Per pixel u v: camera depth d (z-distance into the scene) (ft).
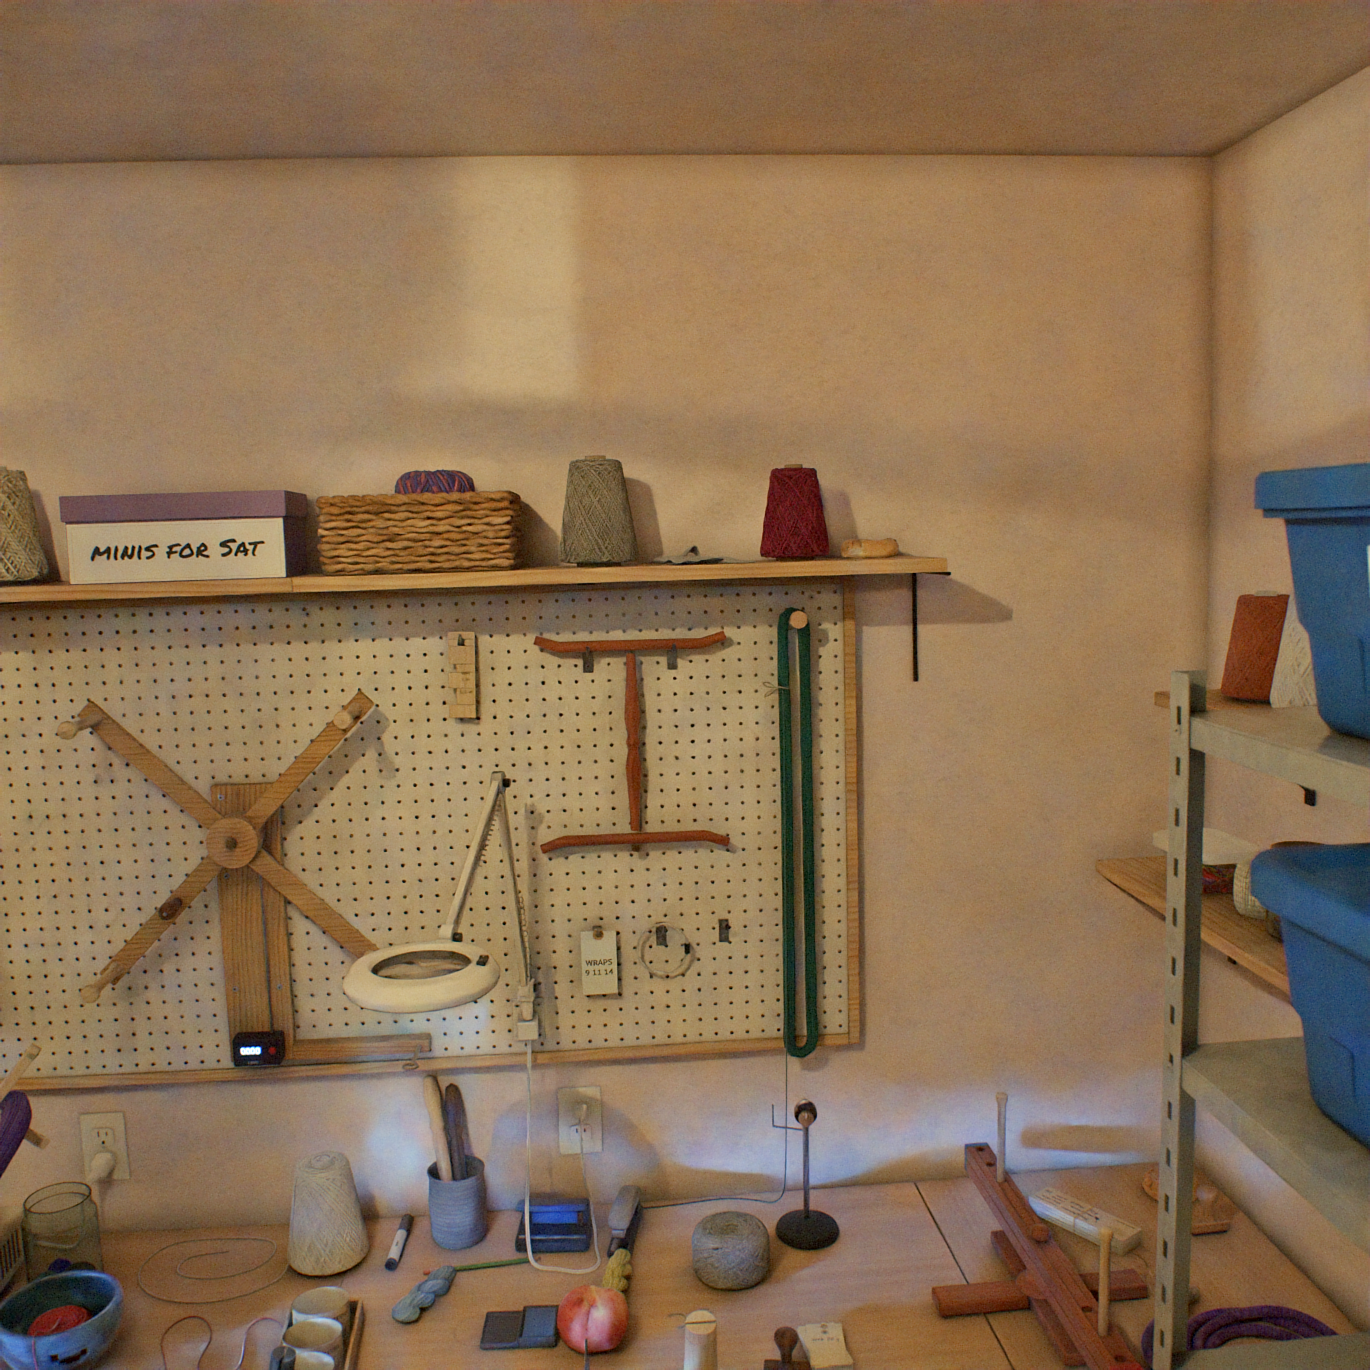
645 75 5.138
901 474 6.521
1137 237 6.490
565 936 6.564
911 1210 6.597
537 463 6.362
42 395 6.126
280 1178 6.653
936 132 5.988
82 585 5.562
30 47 4.592
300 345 6.203
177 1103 6.563
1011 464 6.564
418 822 6.436
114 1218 6.602
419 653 6.344
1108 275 6.499
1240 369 6.300
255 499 5.643
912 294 6.426
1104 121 5.862
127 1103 6.541
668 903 6.591
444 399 6.290
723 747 6.525
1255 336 6.146
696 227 6.301
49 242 6.051
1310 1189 3.320
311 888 6.427
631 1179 6.816
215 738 6.305
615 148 6.116
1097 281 6.497
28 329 6.087
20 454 6.147
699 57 4.956
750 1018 6.697
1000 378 6.510
